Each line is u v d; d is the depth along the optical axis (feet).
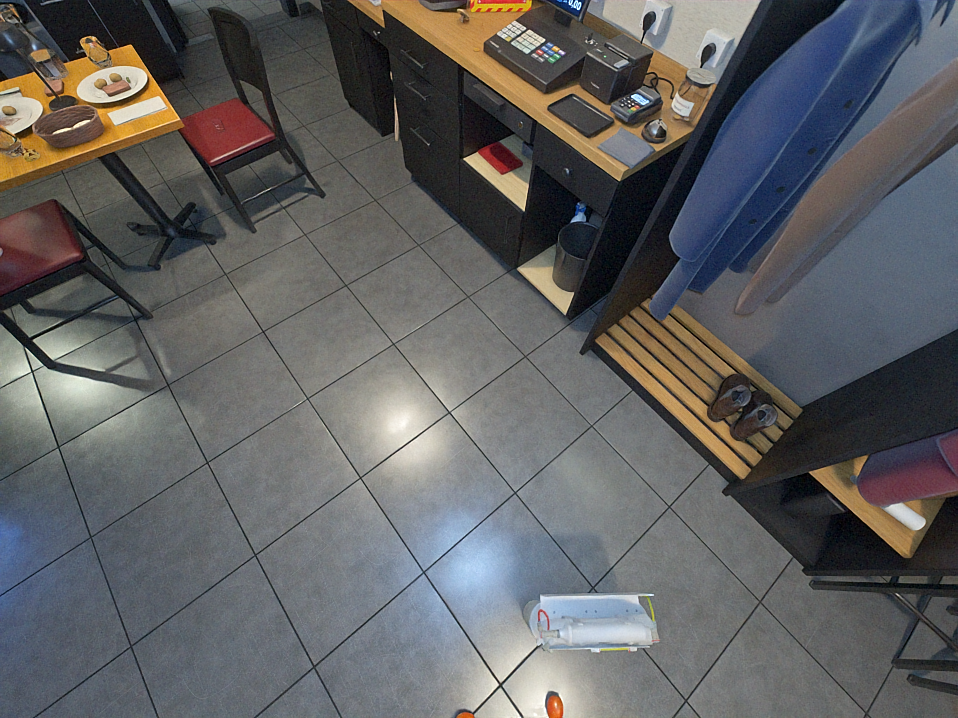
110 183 8.071
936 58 3.294
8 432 5.695
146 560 5.045
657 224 4.239
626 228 5.420
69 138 4.838
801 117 2.760
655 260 5.293
